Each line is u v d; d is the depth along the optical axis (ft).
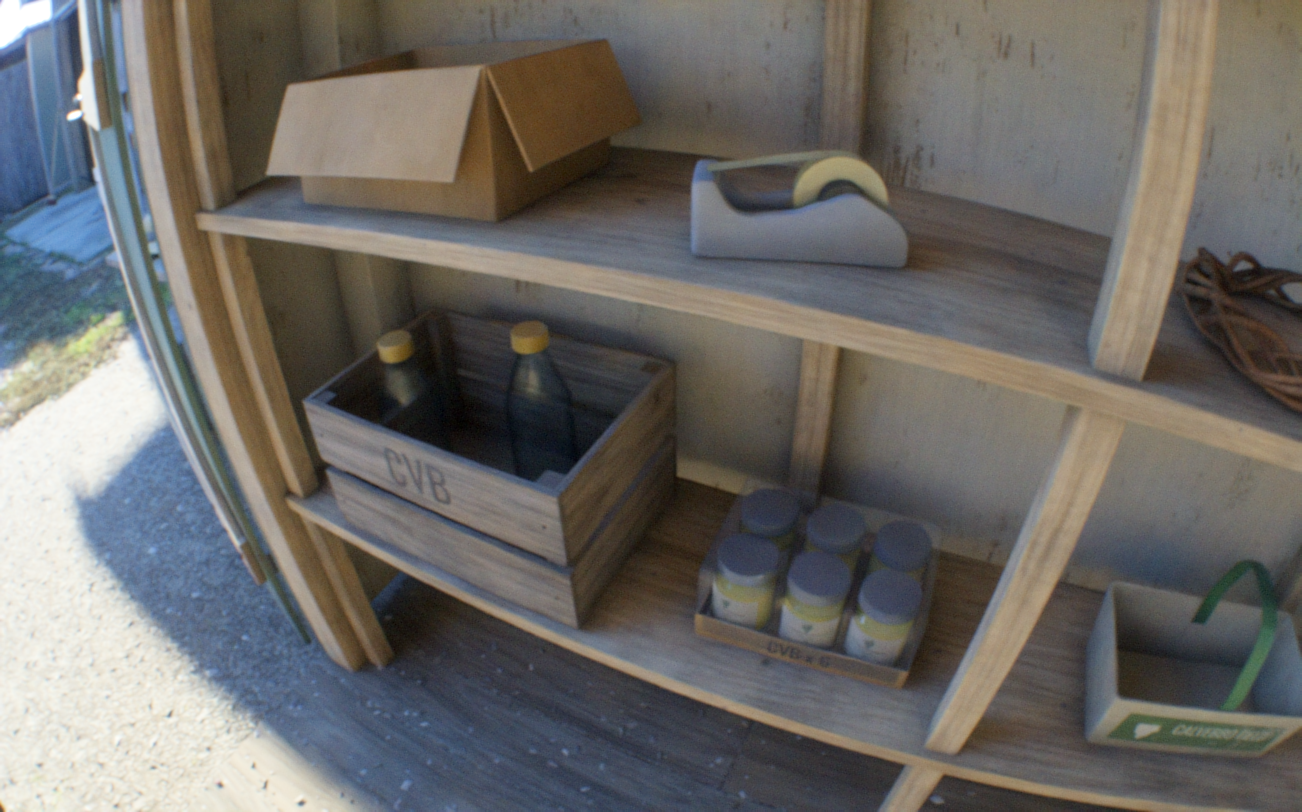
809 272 1.514
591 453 2.266
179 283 2.331
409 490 2.468
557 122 1.770
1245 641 1.970
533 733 3.500
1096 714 1.888
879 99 2.102
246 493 3.035
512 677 3.808
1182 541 2.352
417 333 3.058
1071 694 2.111
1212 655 2.057
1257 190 1.597
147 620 3.816
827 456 2.936
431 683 3.730
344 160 1.748
